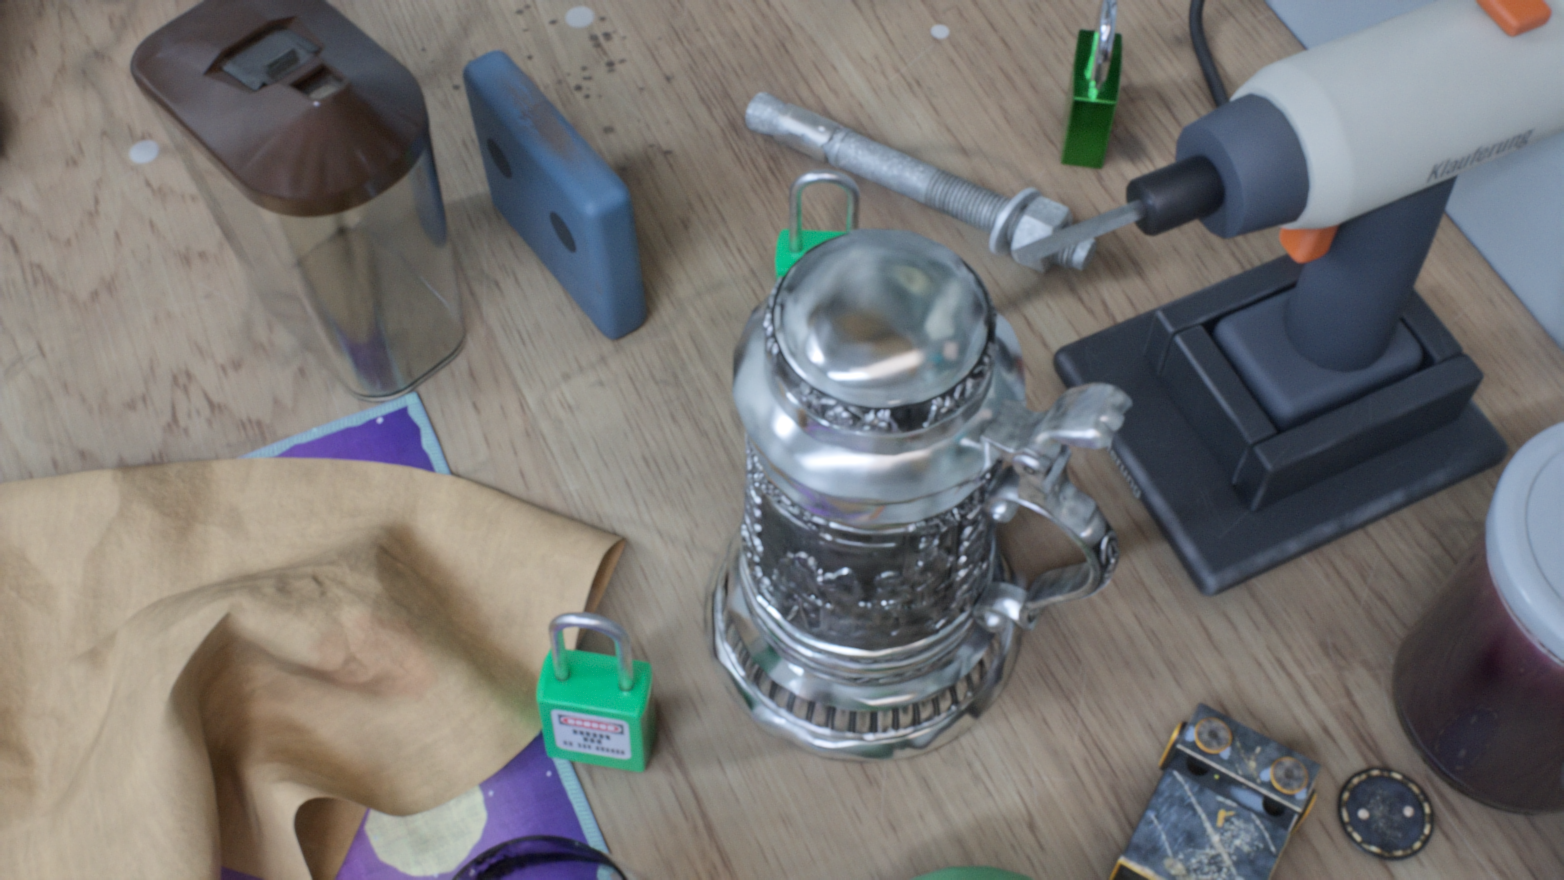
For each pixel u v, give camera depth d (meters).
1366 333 0.565
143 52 0.566
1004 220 0.654
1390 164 0.465
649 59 0.736
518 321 0.664
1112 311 0.661
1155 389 0.623
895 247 0.452
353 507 0.619
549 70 0.734
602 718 0.533
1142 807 0.557
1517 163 0.637
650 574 0.605
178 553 0.606
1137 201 0.469
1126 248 0.677
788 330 0.440
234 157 0.536
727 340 0.657
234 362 0.657
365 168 0.531
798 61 0.734
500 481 0.626
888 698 0.550
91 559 0.604
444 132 0.716
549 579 0.588
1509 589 0.469
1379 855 0.544
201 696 0.558
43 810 0.559
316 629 0.539
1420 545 0.605
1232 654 0.585
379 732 0.564
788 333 0.439
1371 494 0.598
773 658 0.558
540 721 0.568
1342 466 0.596
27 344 0.663
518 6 0.754
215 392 0.649
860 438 0.441
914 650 0.531
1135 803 0.557
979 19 0.745
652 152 0.708
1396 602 0.594
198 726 0.529
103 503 0.608
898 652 0.529
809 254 0.453
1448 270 0.669
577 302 0.660
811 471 0.449
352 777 0.556
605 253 0.609
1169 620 0.592
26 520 0.603
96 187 0.704
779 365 0.442
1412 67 0.465
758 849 0.552
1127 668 0.583
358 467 0.627
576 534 0.599
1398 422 0.586
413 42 0.744
